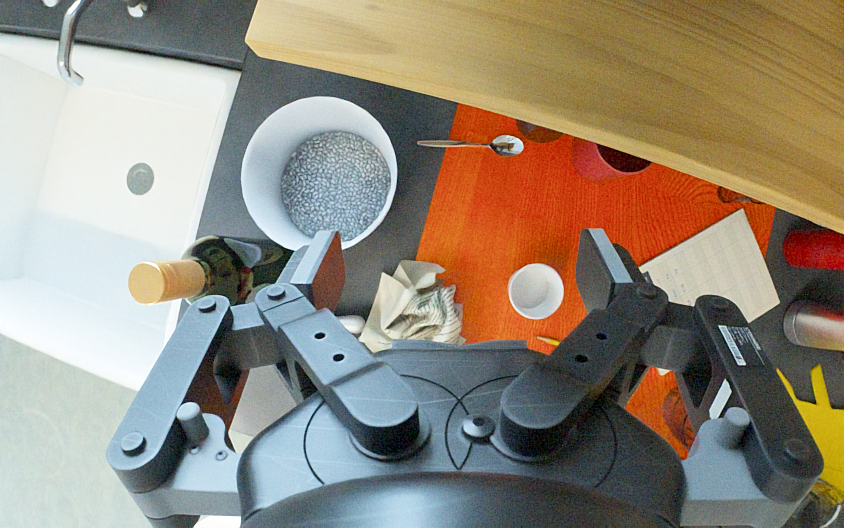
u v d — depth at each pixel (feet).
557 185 2.008
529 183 2.011
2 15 2.054
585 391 0.272
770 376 0.297
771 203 0.760
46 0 1.988
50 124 2.902
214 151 2.123
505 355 0.346
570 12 0.704
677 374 0.407
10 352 5.191
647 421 2.035
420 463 0.268
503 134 2.006
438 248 2.033
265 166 1.824
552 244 2.018
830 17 0.687
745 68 0.698
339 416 0.296
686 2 0.697
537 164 2.007
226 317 0.406
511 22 0.708
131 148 2.946
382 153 1.967
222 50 2.029
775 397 0.280
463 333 2.043
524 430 0.255
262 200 1.795
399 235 2.038
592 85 0.708
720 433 0.281
